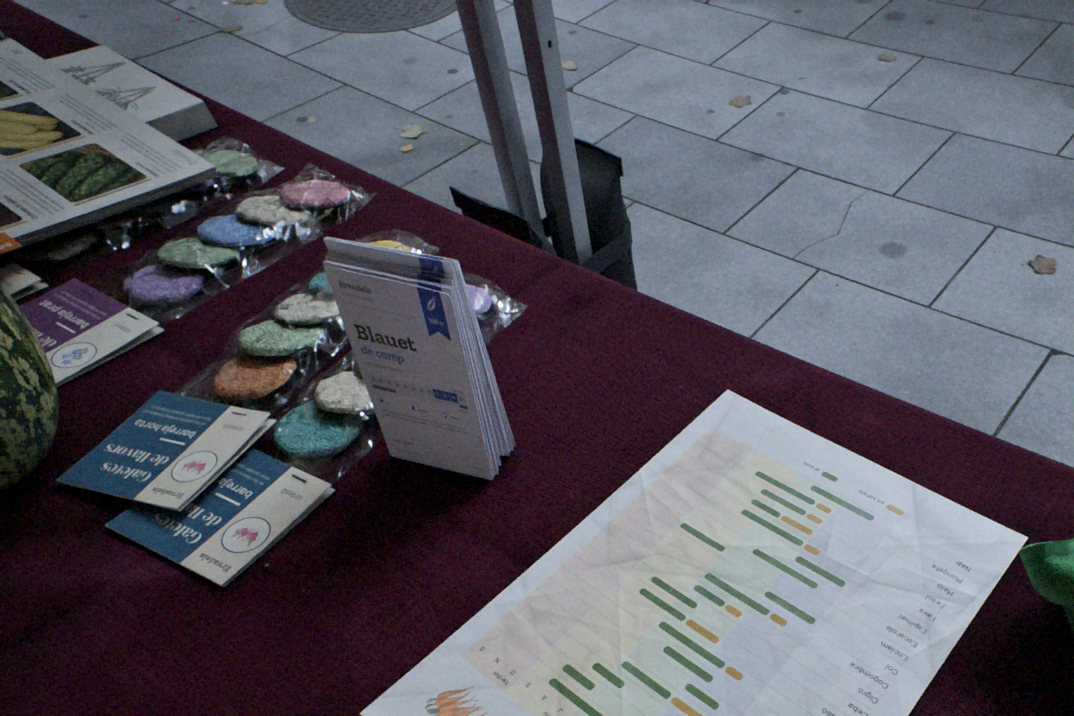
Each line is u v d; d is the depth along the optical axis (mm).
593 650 369
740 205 2020
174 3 2767
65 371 496
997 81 2363
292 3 2792
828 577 391
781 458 443
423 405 412
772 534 409
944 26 2602
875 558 397
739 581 392
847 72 2448
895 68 2449
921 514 414
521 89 2438
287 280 561
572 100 2391
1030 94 2305
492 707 350
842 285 1799
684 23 2700
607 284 554
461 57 2571
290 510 424
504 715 348
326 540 416
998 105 2278
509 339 518
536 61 1085
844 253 1877
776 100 2359
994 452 443
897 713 345
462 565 404
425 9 2785
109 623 388
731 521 416
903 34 2585
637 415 471
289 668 370
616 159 1268
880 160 2130
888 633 370
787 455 444
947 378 1594
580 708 350
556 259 575
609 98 2395
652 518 418
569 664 364
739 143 2214
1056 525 410
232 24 2689
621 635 374
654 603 385
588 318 530
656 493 429
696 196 2053
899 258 1856
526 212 1280
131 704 361
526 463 448
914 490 425
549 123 1146
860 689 352
